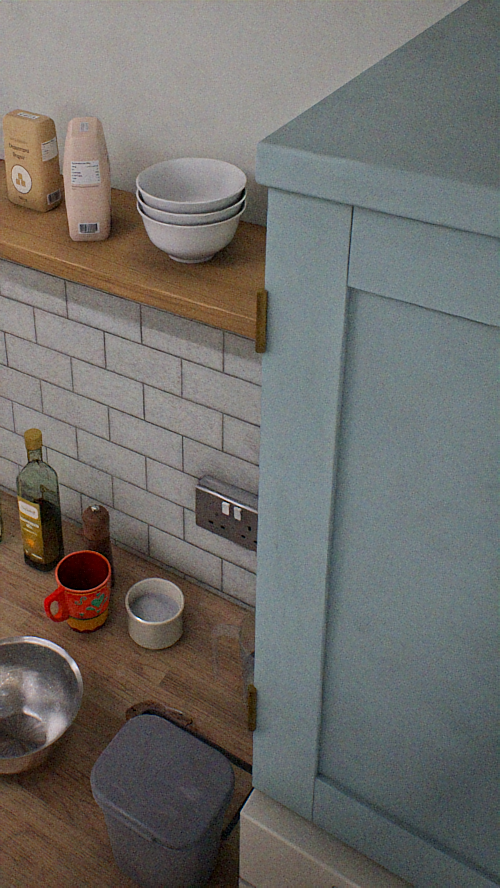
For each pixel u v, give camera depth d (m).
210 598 1.831
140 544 1.905
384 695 0.834
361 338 0.699
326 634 0.844
